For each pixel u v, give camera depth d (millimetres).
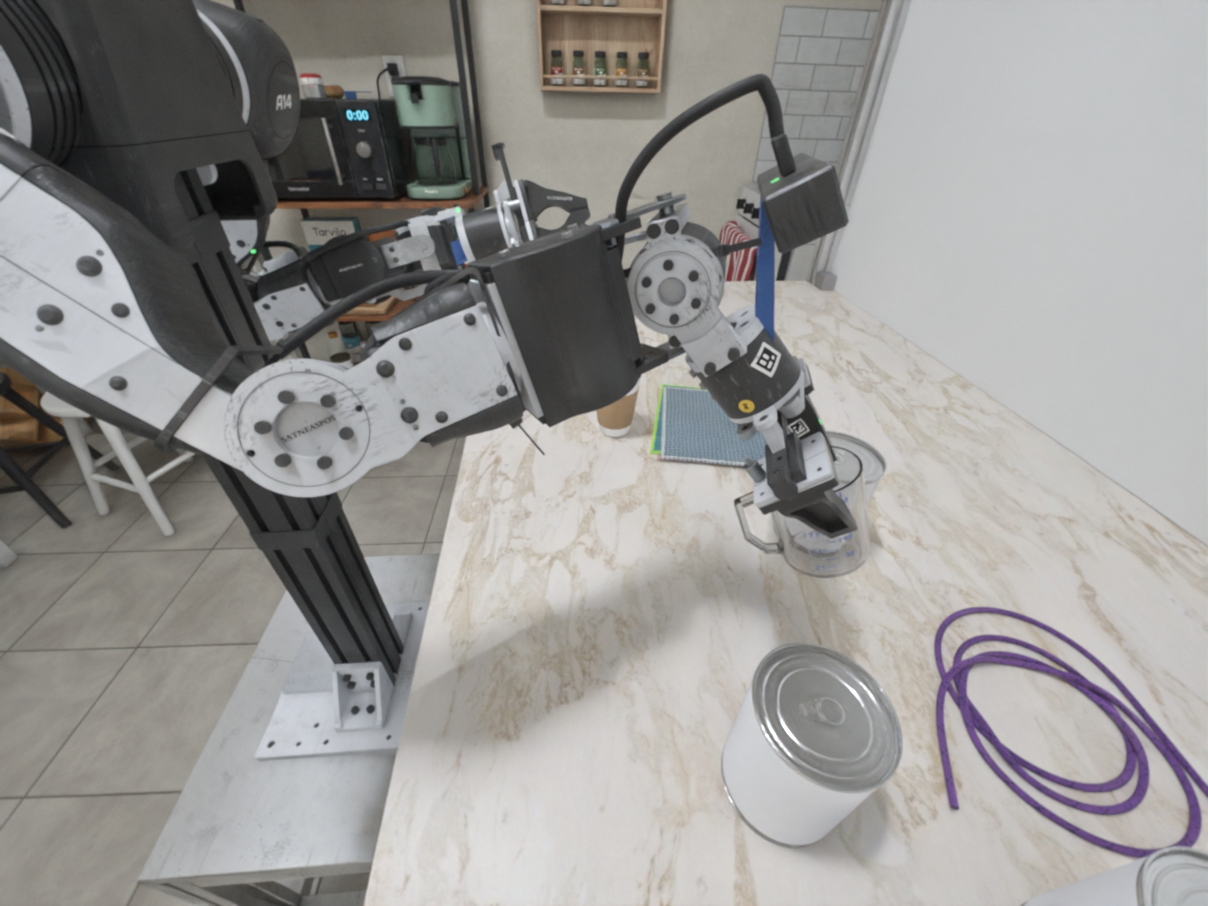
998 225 744
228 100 319
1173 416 538
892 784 328
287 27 1517
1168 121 526
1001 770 330
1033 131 680
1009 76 711
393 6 1504
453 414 213
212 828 533
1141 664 401
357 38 1546
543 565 479
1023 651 410
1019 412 725
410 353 203
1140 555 501
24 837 877
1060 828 307
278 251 1930
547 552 493
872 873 289
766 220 248
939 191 855
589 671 391
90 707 1073
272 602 1311
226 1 1469
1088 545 512
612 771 333
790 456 270
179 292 199
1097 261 608
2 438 1663
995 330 759
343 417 197
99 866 848
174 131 271
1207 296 503
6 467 1392
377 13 1512
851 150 1041
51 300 163
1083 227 622
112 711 1067
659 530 520
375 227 491
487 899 277
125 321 172
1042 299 681
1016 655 401
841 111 1749
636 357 273
